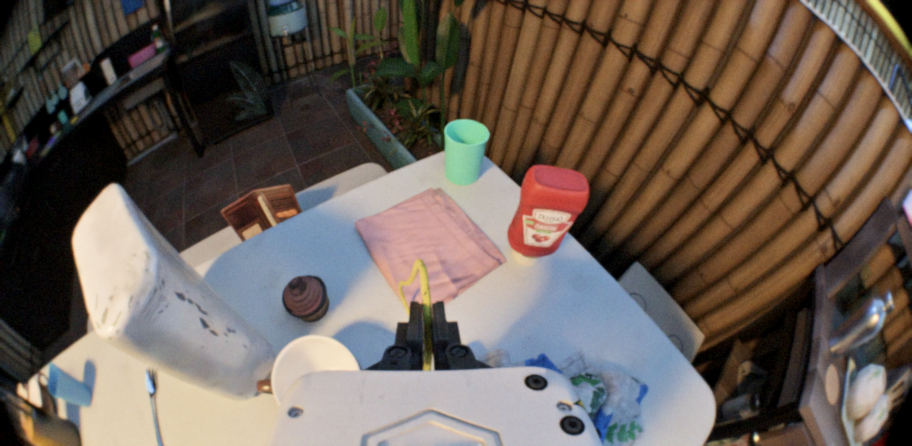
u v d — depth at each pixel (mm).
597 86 869
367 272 433
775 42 333
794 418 197
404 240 464
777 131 429
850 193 261
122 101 991
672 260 883
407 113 1432
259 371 287
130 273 133
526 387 87
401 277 422
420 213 499
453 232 480
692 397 315
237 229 676
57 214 765
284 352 283
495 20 1084
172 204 1359
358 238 469
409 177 563
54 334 506
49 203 673
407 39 1153
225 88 1479
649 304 827
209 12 1081
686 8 503
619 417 276
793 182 424
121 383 228
